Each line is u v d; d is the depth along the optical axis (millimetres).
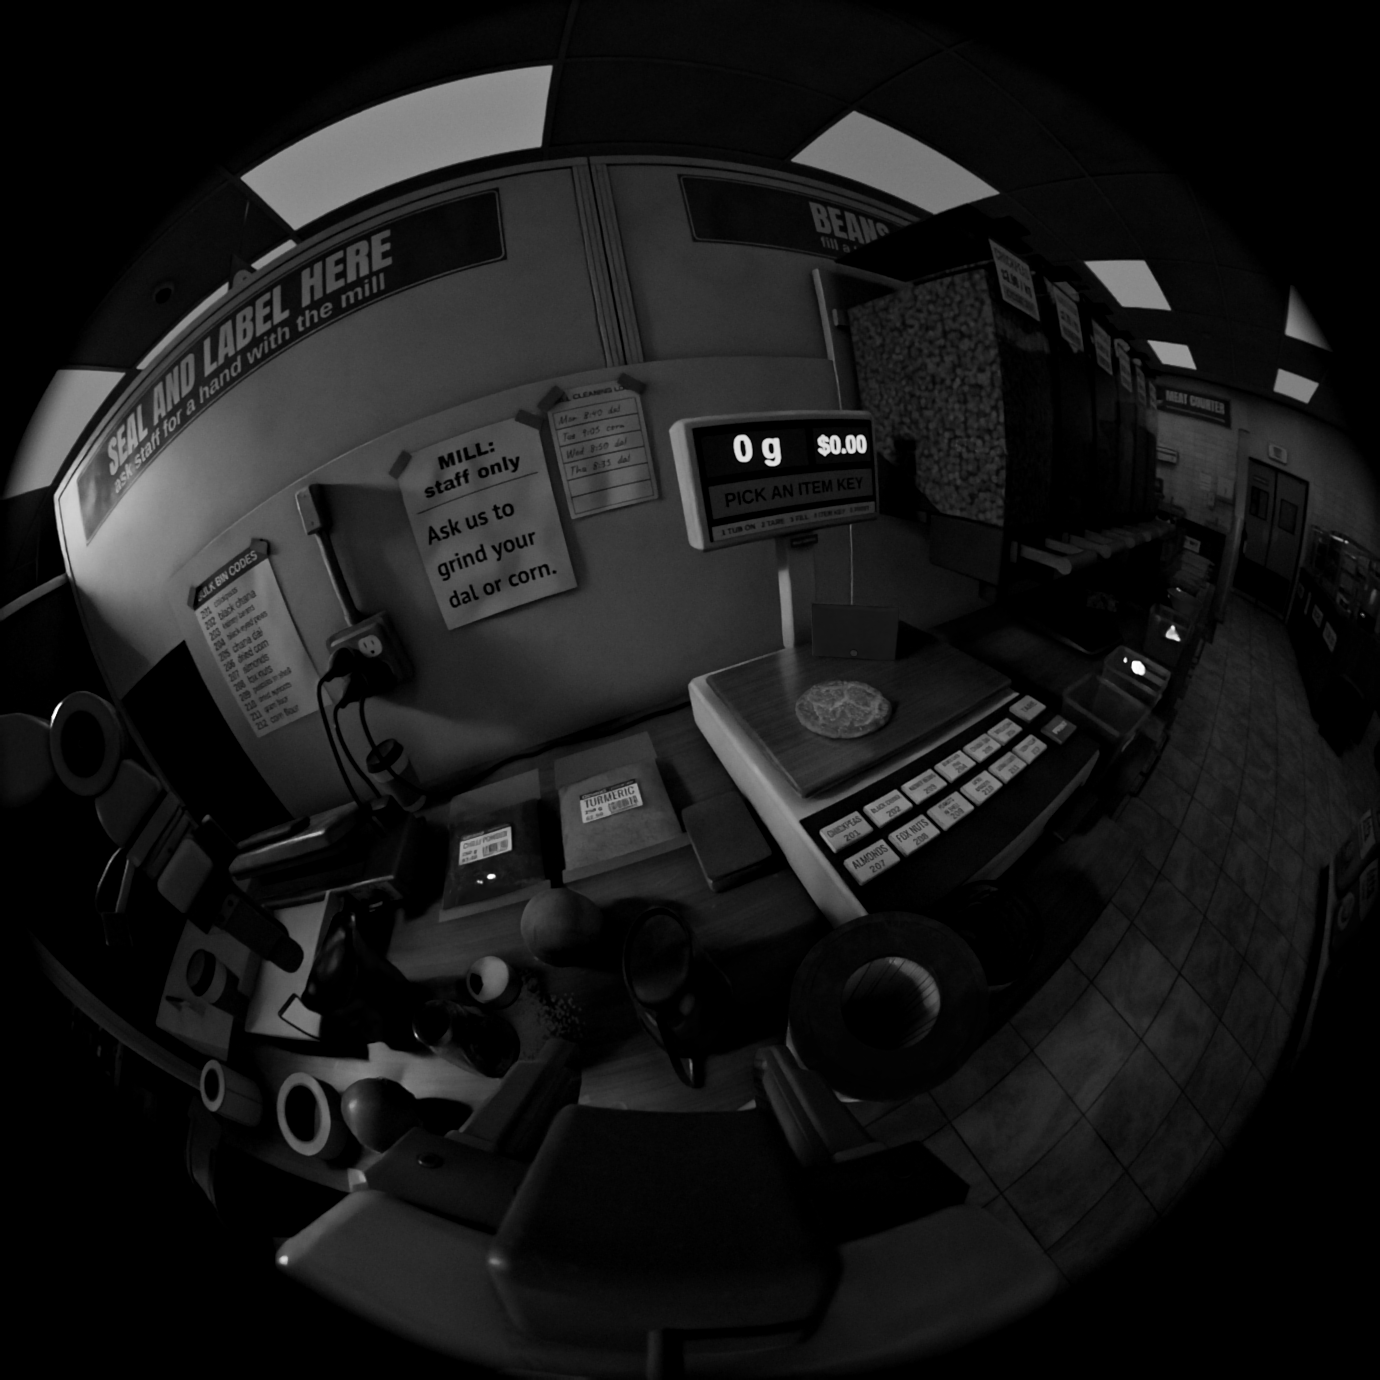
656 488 502
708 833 384
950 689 392
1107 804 338
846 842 279
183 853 98
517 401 389
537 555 487
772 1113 75
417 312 288
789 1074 81
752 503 420
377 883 337
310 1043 182
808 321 456
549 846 434
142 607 225
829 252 393
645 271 360
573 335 383
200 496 240
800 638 539
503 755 601
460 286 291
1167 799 930
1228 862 532
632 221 309
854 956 170
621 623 575
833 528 621
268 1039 161
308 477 317
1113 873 238
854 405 526
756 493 416
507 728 583
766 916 328
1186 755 1031
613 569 535
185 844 102
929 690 398
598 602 549
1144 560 733
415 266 247
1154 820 899
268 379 228
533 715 590
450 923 345
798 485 426
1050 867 279
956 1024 122
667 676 641
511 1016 258
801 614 521
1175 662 500
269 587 347
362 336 271
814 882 303
